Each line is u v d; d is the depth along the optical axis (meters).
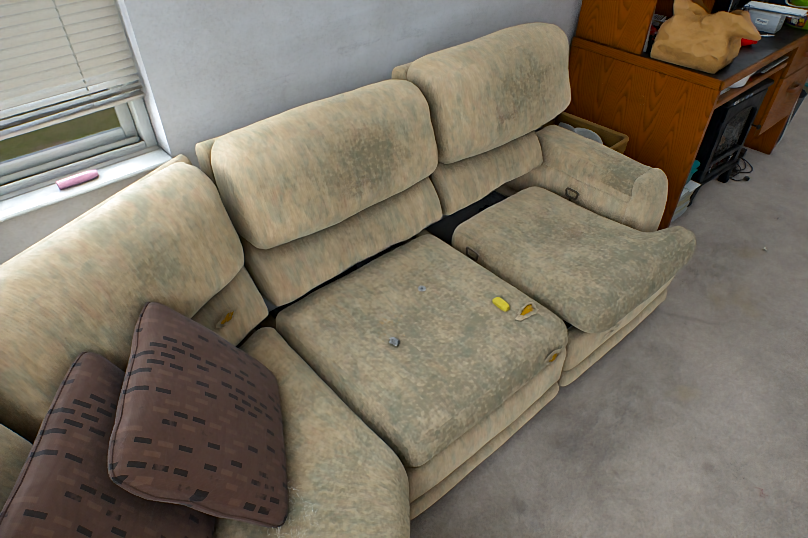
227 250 1.414
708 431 1.877
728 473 1.763
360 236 1.775
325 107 1.600
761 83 2.659
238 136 1.481
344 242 1.744
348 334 1.615
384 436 1.417
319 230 1.649
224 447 1.118
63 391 1.027
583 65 2.626
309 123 1.550
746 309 2.312
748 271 2.492
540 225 2.030
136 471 0.968
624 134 2.558
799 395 1.986
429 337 1.618
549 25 2.067
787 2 2.677
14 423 1.068
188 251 1.321
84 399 1.028
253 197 1.471
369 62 1.922
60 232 1.205
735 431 1.877
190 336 1.214
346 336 1.609
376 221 1.807
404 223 1.867
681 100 2.354
